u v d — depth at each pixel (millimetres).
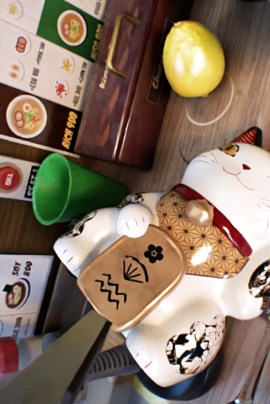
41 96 444
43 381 73
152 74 399
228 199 247
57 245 247
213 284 245
